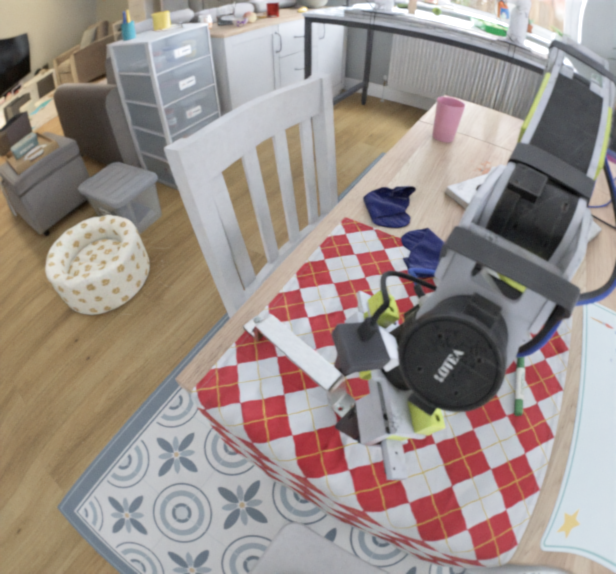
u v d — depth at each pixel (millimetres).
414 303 485
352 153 2252
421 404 198
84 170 1726
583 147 214
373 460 344
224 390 394
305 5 2282
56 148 1536
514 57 1290
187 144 448
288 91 597
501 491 312
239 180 2017
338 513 421
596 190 730
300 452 348
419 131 863
